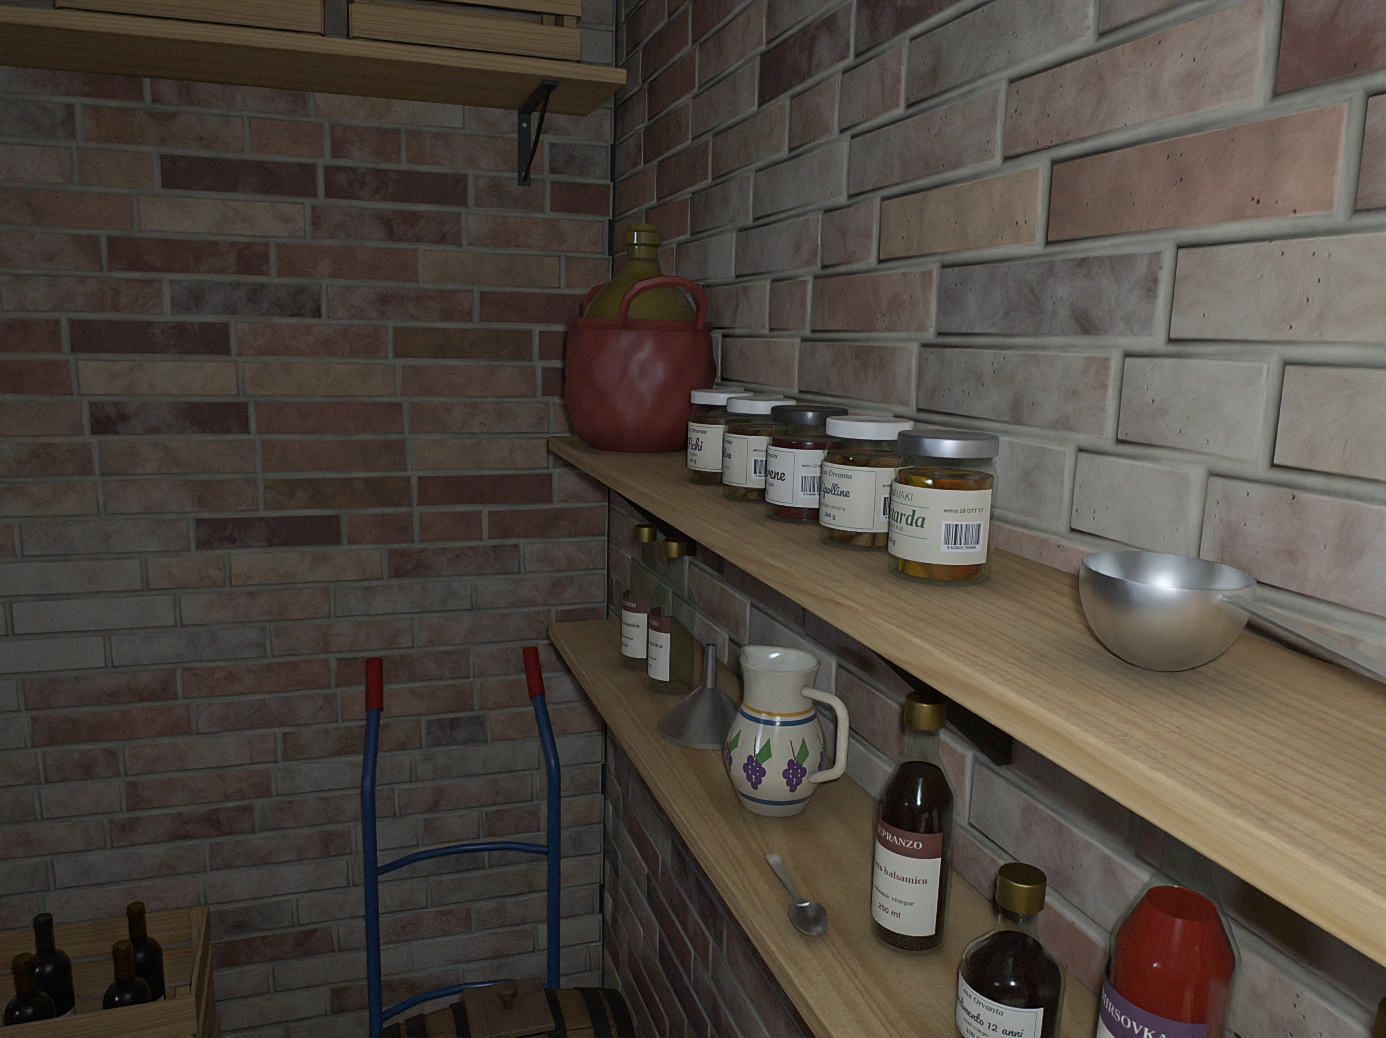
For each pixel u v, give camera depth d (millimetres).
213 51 1546
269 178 1817
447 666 2073
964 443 690
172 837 1958
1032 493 816
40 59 1612
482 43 1644
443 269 1941
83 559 1830
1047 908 807
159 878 1966
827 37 1128
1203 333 646
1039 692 500
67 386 1773
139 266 1777
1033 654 561
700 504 1013
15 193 1699
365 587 1996
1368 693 511
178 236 1790
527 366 2025
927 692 791
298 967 2081
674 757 1147
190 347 1824
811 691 981
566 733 2184
